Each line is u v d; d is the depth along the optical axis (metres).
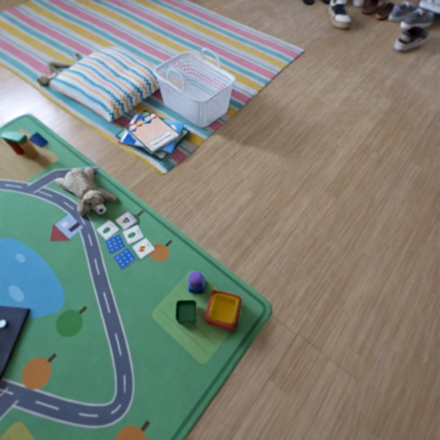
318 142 1.240
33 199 1.042
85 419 0.717
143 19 1.708
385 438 0.720
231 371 0.783
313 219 1.041
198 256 0.949
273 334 0.837
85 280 0.896
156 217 1.020
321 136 1.260
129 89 1.252
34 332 0.815
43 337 0.809
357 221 1.042
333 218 1.046
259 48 1.588
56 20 1.669
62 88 1.277
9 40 1.553
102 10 1.744
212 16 1.751
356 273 0.941
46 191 1.061
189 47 1.574
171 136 1.165
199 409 0.736
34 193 1.055
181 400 0.744
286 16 1.790
